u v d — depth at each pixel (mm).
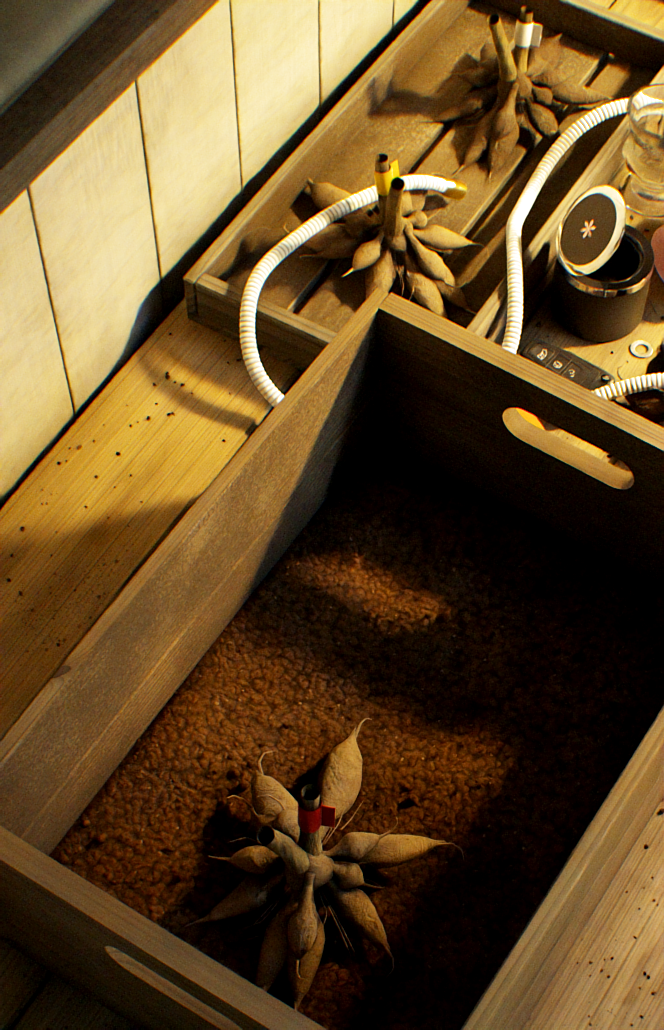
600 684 1171
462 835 1120
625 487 1150
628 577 1217
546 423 1336
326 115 1470
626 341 1379
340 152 1449
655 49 1493
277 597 1199
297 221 1409
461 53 1515
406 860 1088
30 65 731
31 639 1225
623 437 1106
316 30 1371
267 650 1184
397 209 1308
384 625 1197
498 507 1240
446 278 1362
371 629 1194
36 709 987
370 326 1142
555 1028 1113
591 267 1299
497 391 1140
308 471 1176
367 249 1340
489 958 1085
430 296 1358
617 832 1024
